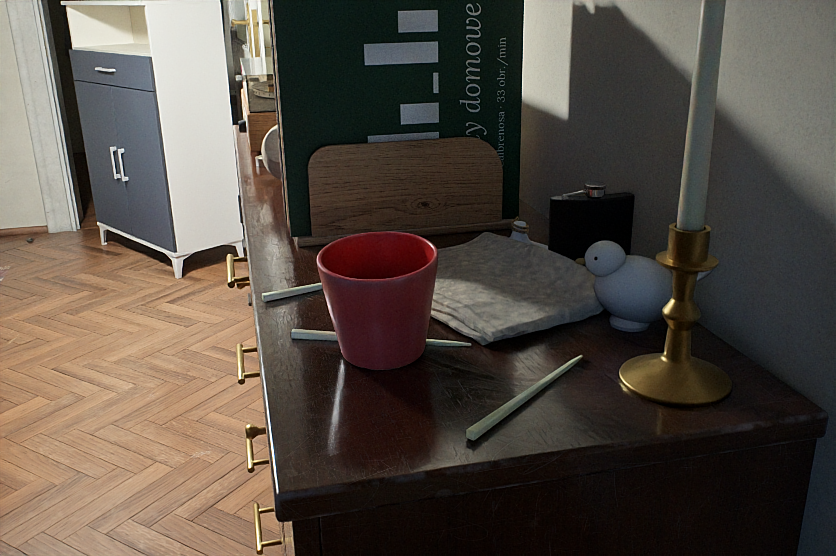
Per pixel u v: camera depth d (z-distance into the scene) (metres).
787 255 0.691
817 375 0.669
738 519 0.652
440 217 1.076
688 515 0.638
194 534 1.849
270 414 0.637
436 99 1.030
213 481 2.047
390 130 1.030
